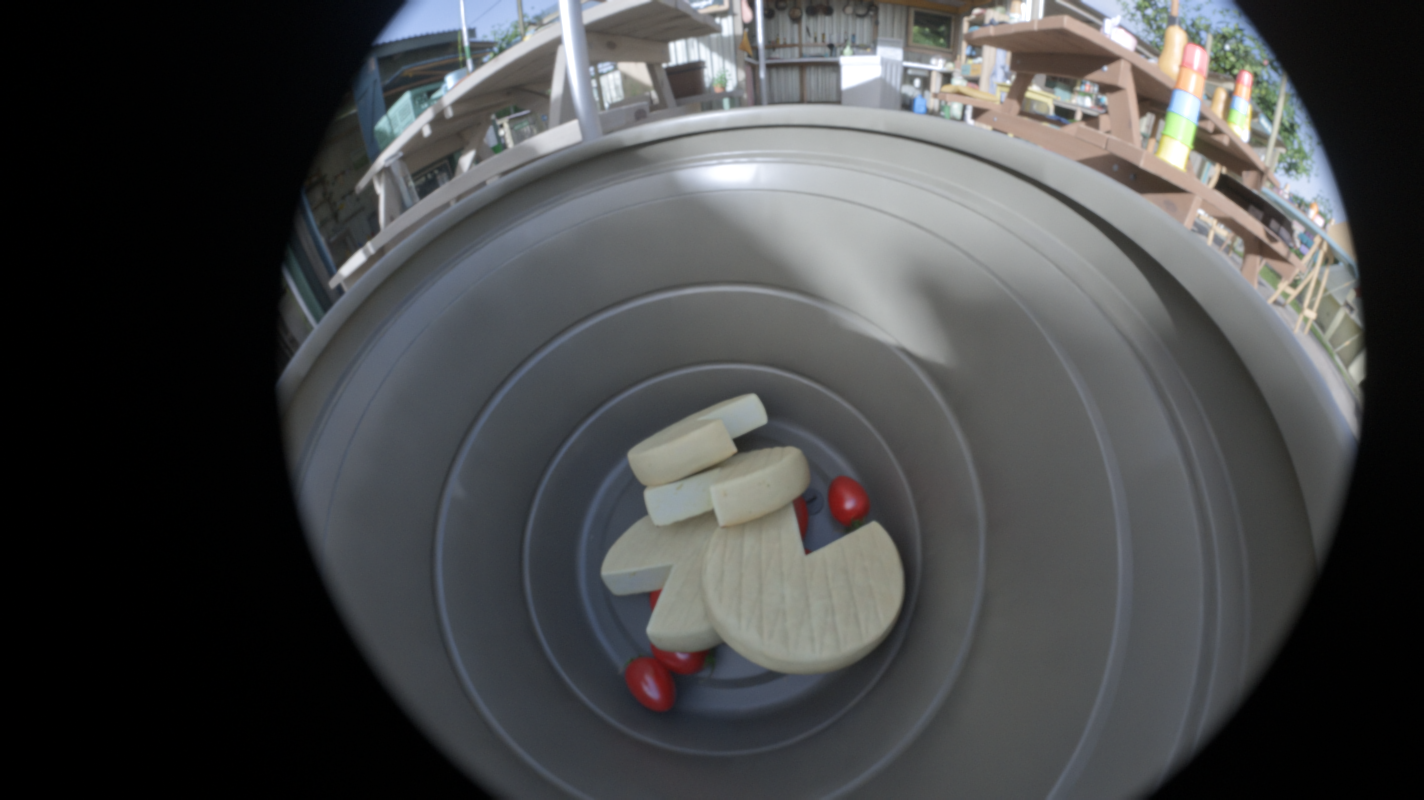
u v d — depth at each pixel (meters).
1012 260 0.176
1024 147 0.138
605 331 0.364
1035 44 0.682
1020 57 0.888
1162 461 0.074
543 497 0.307
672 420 0.483
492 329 0.246
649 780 0.088
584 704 0.150
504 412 0.268
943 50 3.904
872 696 0.173
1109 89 0.568
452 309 0.197
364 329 0.108
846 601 0.217
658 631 0.202
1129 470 0.088
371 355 0.113
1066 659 0.065
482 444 0.234
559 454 0.345
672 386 0.455
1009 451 0.175
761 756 0.138
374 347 0.117
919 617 0.216
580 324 0.340
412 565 0.098
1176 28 0.307
